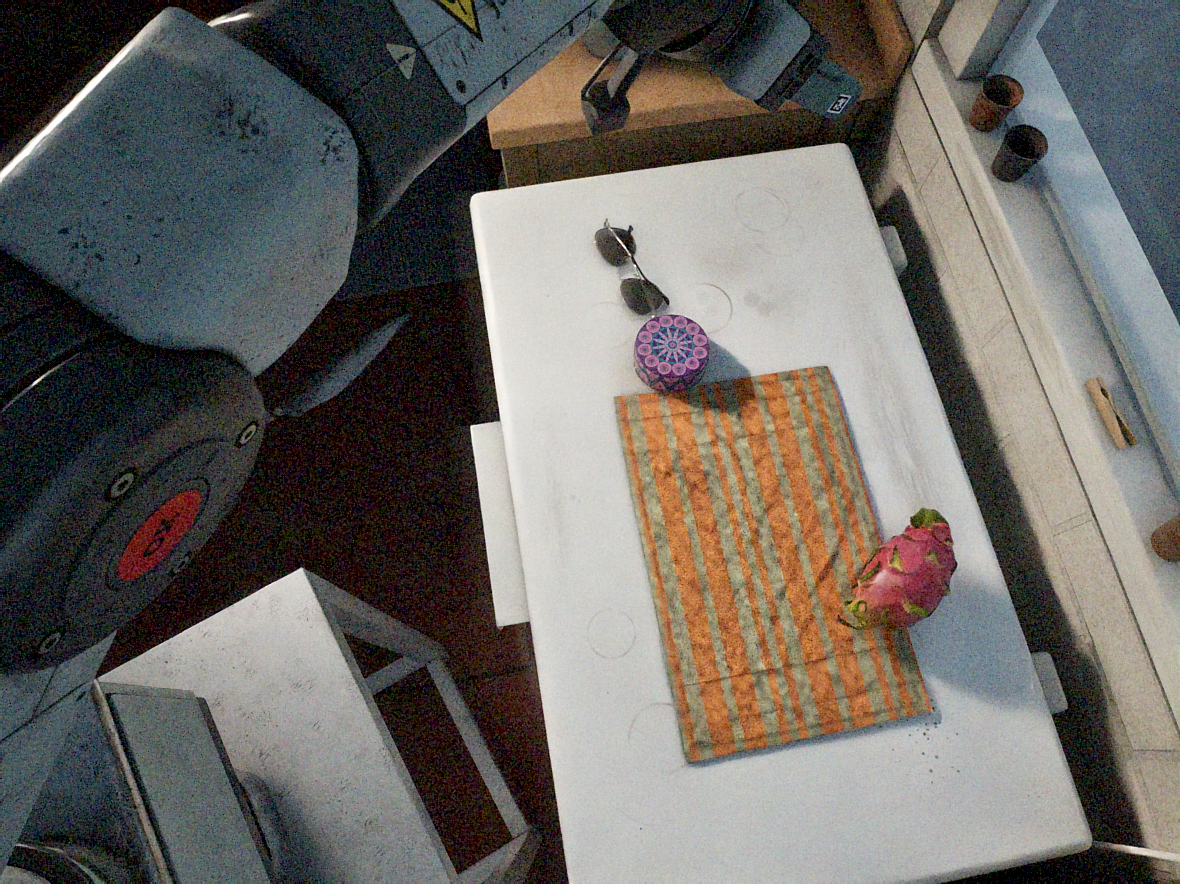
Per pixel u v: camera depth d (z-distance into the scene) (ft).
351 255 6.190
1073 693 2.663
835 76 1.555
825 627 2.452
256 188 0.647
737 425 2.689
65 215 0.618
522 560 2.569
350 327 5.981
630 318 2.852
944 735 2.357
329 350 5.912
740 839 2.258
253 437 0.768
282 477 5.561
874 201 3.540
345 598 2.978
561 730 2.361
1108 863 2.604
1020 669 2.424
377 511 5.476
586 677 2.415
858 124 3.349
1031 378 2.623
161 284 0.619
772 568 2.517
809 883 2.218
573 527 2.580
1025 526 2.794
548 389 2.753
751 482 2.618
